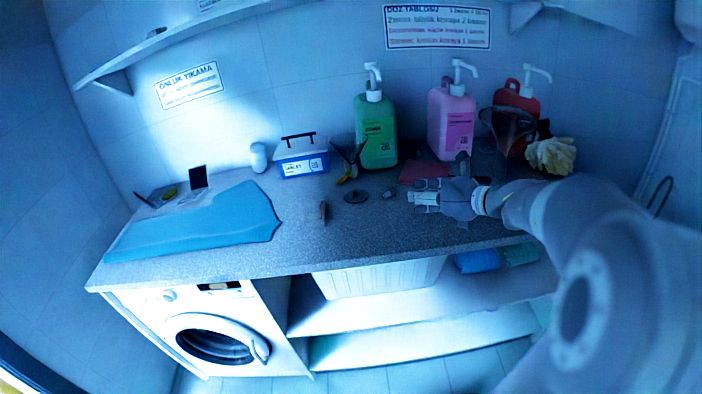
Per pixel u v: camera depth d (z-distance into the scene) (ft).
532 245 3.310
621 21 1.897
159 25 2.152
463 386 3.682
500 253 3.487
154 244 2.398
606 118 3.058
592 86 2.737
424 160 3.040
